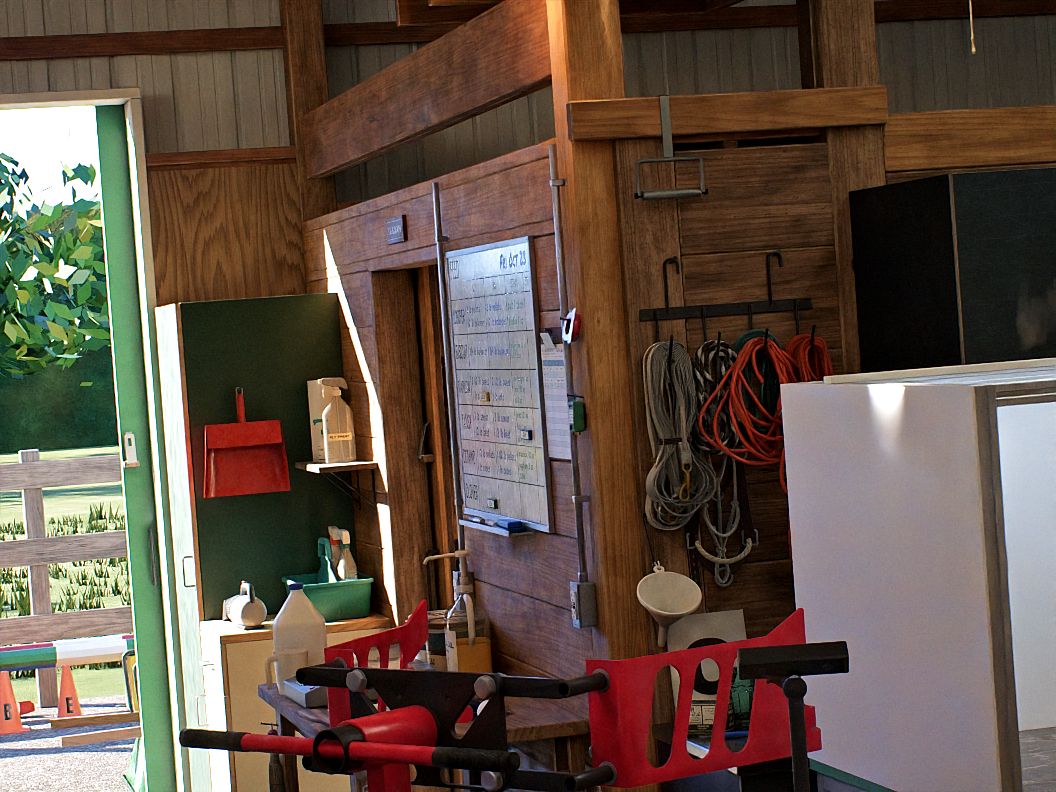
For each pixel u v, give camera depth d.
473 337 7.108
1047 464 5.504
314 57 9.705
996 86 10.593
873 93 6.152
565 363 6.144
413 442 8.537
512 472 6.800
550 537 6.525
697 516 6.078
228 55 9.805
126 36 9.629
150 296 9.556
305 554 9.077
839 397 5.038
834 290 6.176
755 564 6.132
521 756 6.999
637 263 6.051
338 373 9.100
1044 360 5.215
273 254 9.674
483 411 7.062
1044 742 5.333
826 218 6.169
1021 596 5.490
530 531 6.680
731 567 6.099
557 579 6.490
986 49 10.583
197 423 8.978
